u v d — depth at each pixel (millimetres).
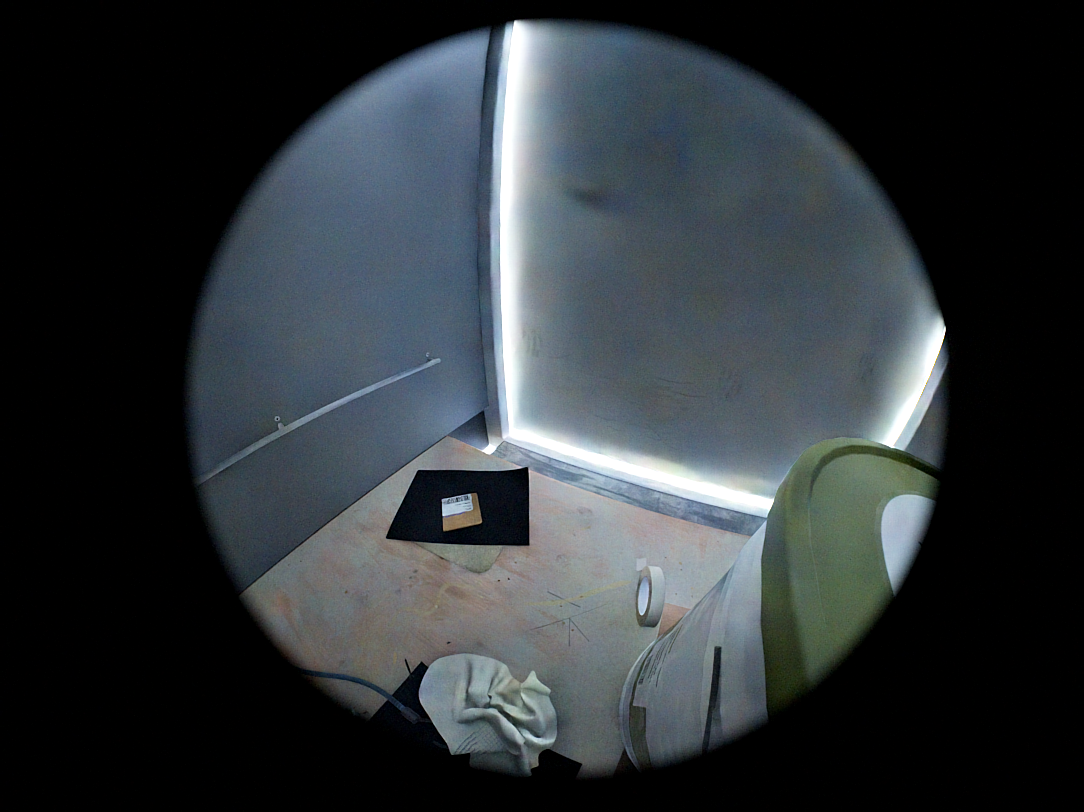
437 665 207
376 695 150
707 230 443
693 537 428
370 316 411
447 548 387
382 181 321
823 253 341
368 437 463
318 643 178
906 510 64
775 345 478
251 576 201
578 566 382
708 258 470
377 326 432
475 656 226
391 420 516
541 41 301
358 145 243
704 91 278
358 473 447
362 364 421
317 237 264
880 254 265
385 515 429
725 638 79
